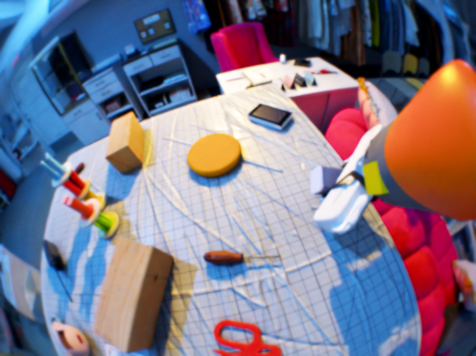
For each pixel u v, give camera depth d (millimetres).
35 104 1706
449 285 440
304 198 391
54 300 289
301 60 1245
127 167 517
